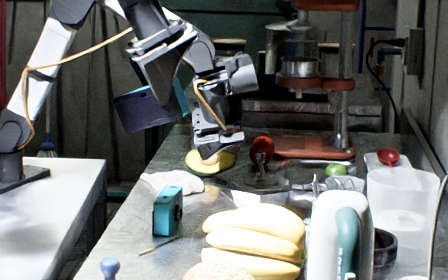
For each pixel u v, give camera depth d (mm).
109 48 4624
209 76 1666
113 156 4768
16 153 1688
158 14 1318
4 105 4611
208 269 1214
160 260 1404
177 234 1522
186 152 2064
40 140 4783
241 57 1662
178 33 1363
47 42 1633
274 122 2389
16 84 4718
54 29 1621
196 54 1636
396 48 2654
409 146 2091
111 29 4598
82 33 4617
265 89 2450
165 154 2042
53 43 1634
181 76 4663
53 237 1435
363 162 2013
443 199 1581
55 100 4720
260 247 1319
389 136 2268
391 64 4512
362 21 4260
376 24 4469
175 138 2195
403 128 2225
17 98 1653
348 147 2078
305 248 1380
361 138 2240
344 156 2021
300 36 2593
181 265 1385
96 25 4600
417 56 2221
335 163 1890
